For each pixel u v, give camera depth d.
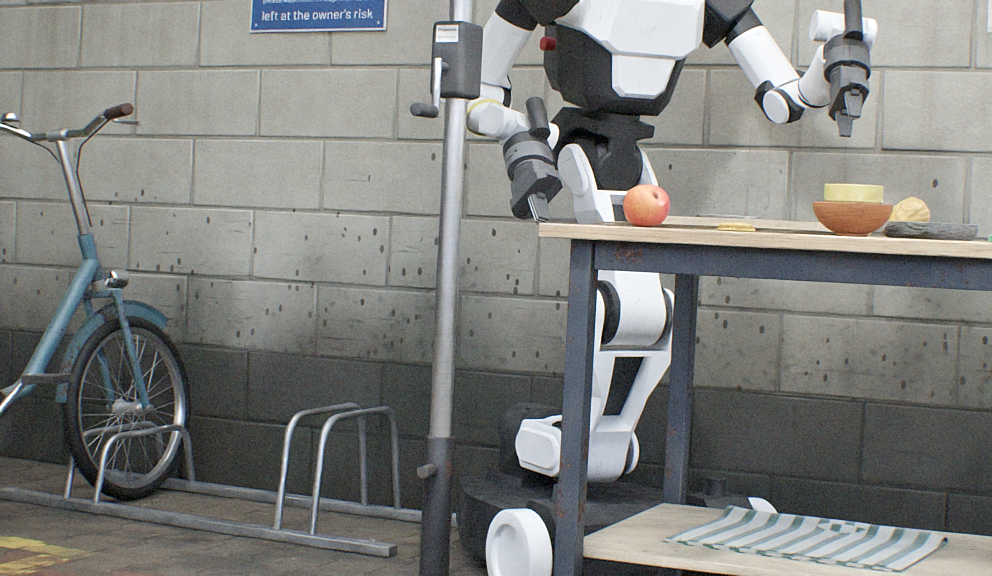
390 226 4.143
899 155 3.604
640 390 3.388
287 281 4.273
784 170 3.713
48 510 3.913
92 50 4.527
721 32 3.433
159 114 4.432
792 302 3.710
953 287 2.356
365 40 4.161
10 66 4.652
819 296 3.684
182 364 4.295
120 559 3.414
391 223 4.142
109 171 4.505
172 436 4.275
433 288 4.091
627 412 3.432
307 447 4.252
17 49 4.640
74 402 3.894
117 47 4.491
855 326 3.650
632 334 3.313
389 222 4.144
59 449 4.597
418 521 3.979
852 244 2.378
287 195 4.265
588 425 2.619
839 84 3.025
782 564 2.545
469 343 4.051
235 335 4.338
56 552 3.444
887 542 2.720
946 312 3.563
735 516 2.896
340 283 4.203
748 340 3.754
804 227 2.798
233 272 4.339
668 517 2.927
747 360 3.756
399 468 4.008
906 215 2.669
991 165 3.516
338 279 4.203
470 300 4.048
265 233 4.293
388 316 4.145
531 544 3.093
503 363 4.008
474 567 3.503
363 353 4.171
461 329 4.060
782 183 3.716
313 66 4.231
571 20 3.309
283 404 4.278
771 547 2.643
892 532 2.761
